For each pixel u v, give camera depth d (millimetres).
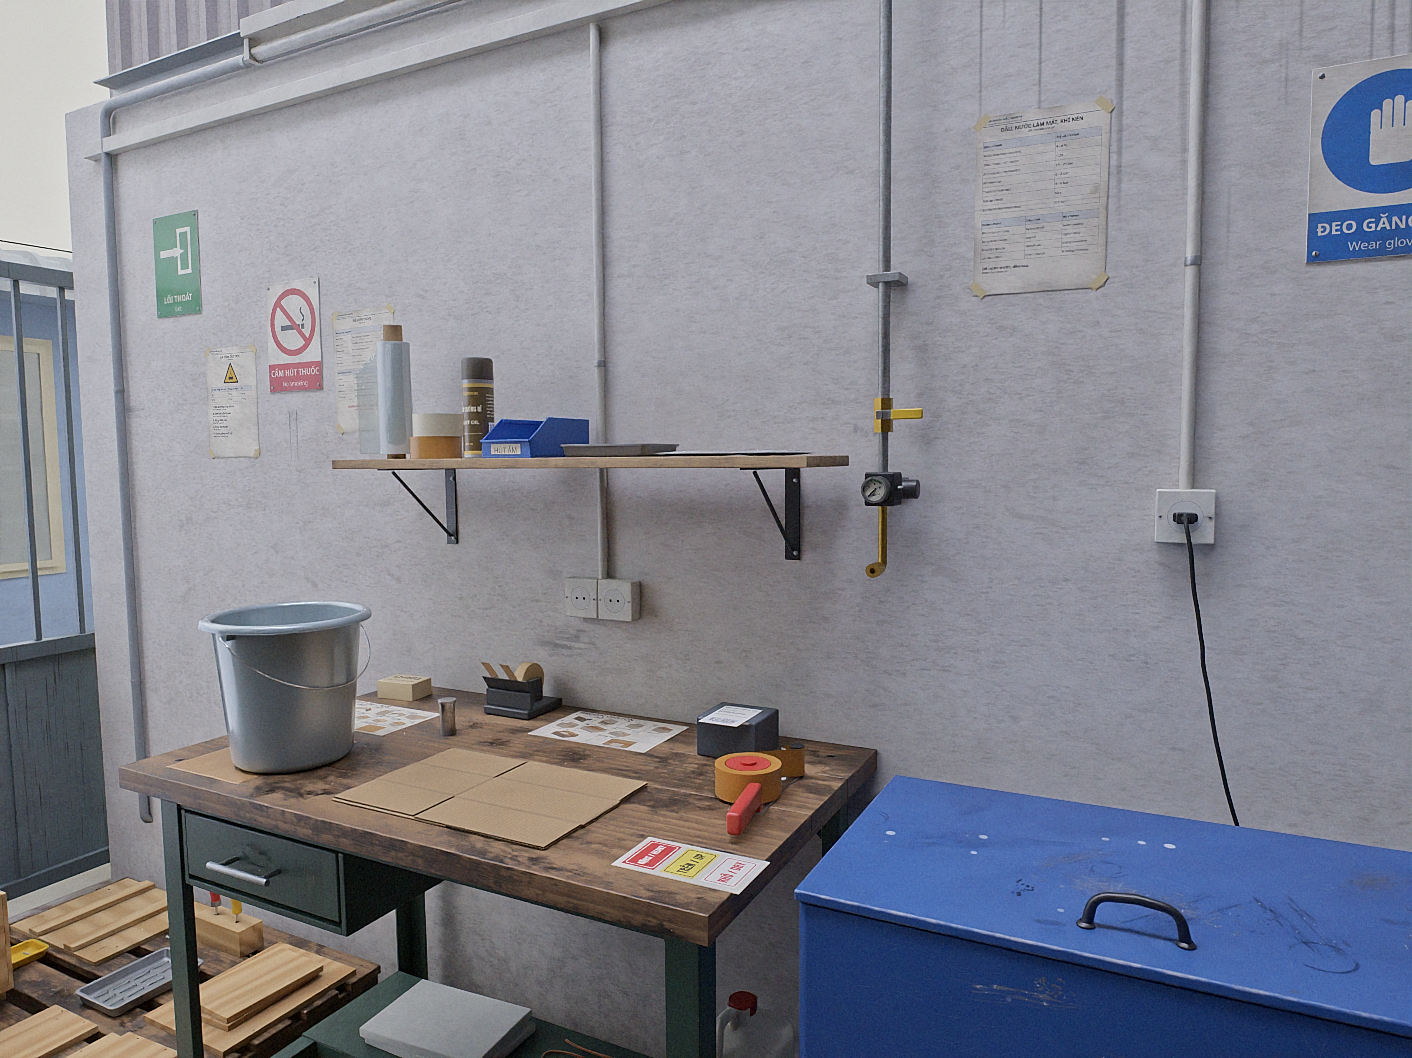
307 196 2290
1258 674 1417
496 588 2103
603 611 1928
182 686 2677
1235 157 1379
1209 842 1230
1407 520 1315
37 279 2760
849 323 1675
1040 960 984
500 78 1991
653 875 1199
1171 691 1475
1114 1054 956
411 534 2212
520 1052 1893
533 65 1949
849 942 1085
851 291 1669
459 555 2147
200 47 2462
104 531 2801
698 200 1796
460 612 2159
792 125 1696
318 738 1608
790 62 1689
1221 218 1394
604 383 1917
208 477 2550
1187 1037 922
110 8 2825
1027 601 1568
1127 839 1244
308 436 2352
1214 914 1037
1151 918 1030
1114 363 1478
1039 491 1546
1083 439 1508
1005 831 1275
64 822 2893
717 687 1858
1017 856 1195
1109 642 1513
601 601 1929
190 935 1723
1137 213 1446
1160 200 1430
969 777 1636
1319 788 1390
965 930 1016
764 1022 1596
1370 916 1026
